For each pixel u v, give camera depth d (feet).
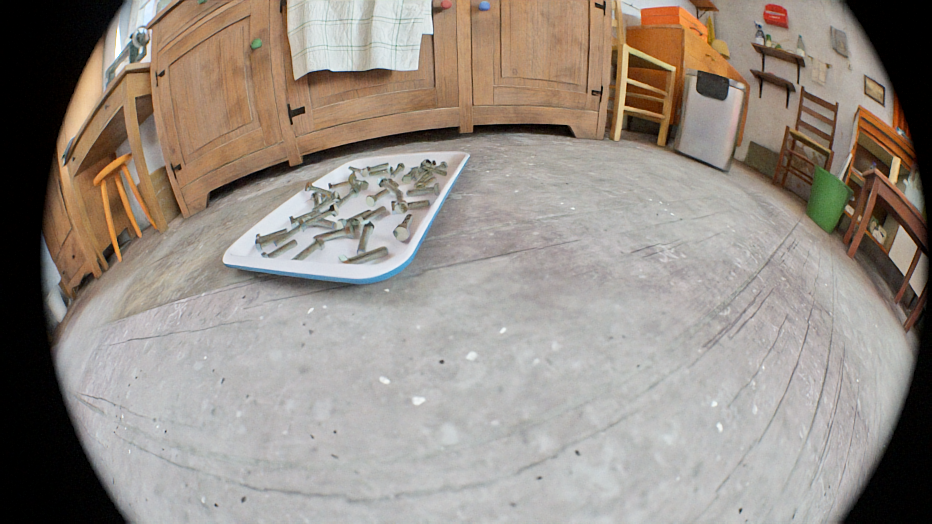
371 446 0.399
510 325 0.670
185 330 0.530
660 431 0.392
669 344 0.582
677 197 1.474
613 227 1.093
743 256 0.900
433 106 2.296
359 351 0.592
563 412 0.474
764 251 0.938
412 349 0.607
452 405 0.490
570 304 0.724
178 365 0.403
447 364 0.575
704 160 2.781
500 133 3.100
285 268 0.713
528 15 1.904
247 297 0.721
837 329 0.362
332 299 0.741
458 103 2.378
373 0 1.290
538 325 0.667
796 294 0.631
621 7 2.929
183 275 0.812
